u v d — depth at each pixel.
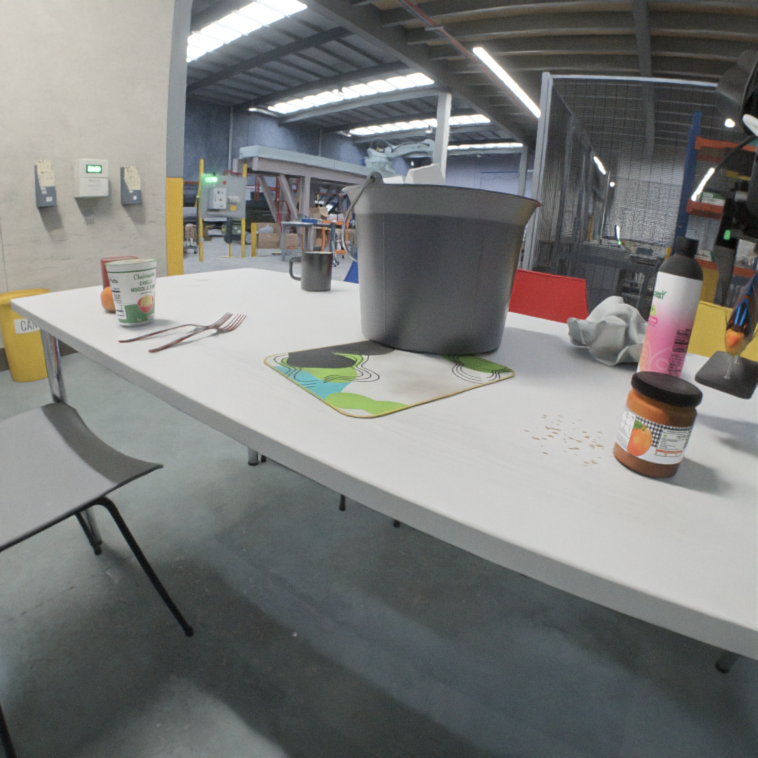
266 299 0.956
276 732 0.718
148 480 1.471
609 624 1.007
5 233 2.101
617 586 0.233
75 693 0.703
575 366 0.647
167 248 3.115
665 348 0.449
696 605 0.209
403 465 0.348
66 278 2.512
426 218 0.553
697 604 0.210
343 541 1.293
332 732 0.731
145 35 2.392
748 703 0.733
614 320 0.681
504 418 0.447
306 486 1.552
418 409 0.454
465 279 0.584
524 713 0.782
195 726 0.701
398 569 1.197
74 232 2.473
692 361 0.754
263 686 0.813
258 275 1.319
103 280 0.807
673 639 0.941
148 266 0.663
